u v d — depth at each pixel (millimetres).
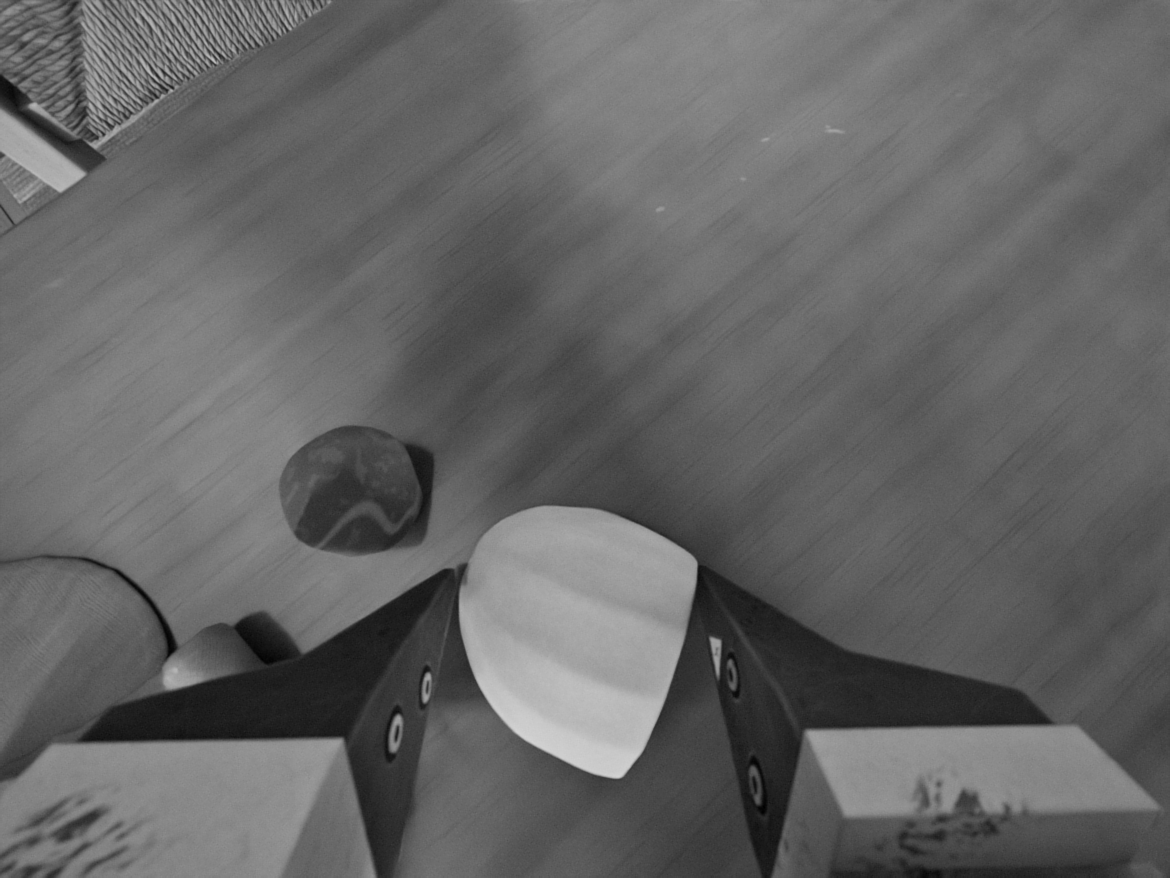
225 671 121
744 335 146
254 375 145
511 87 159
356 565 137
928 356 145
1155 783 128
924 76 158
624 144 155
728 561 137
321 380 145
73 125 356
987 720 74
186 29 347
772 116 156
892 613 134
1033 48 159
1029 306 147
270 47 162
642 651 112
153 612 135
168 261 151
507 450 142
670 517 138
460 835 127
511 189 153
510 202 153
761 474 140
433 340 146
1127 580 135
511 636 116
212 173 155
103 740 71
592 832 127
